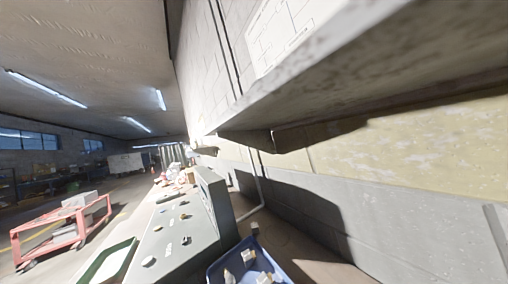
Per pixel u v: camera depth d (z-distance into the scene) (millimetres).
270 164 439
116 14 1947
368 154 206
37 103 3846
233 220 369
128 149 12980
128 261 350
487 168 127
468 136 132
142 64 3078
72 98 3914
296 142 325
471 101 128
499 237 130
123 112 5785
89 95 3960
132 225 537
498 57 87
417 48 60
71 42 2239
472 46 66
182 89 2285
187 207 549
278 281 246
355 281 229
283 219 435
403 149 173
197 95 1266
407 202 179
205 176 448
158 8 1974
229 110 153
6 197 3362
